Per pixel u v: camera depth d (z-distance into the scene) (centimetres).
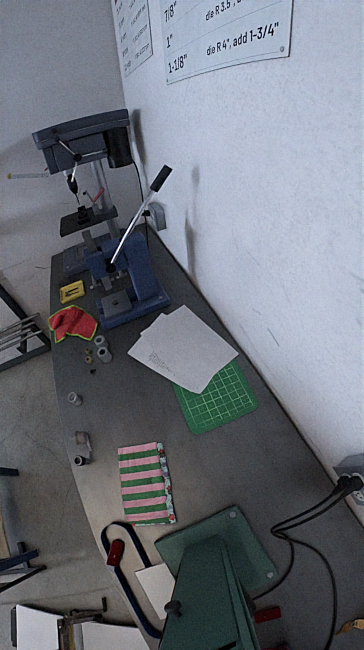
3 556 54.0
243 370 67.3
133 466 49.1
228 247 55.3
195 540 35.3
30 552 66.2
